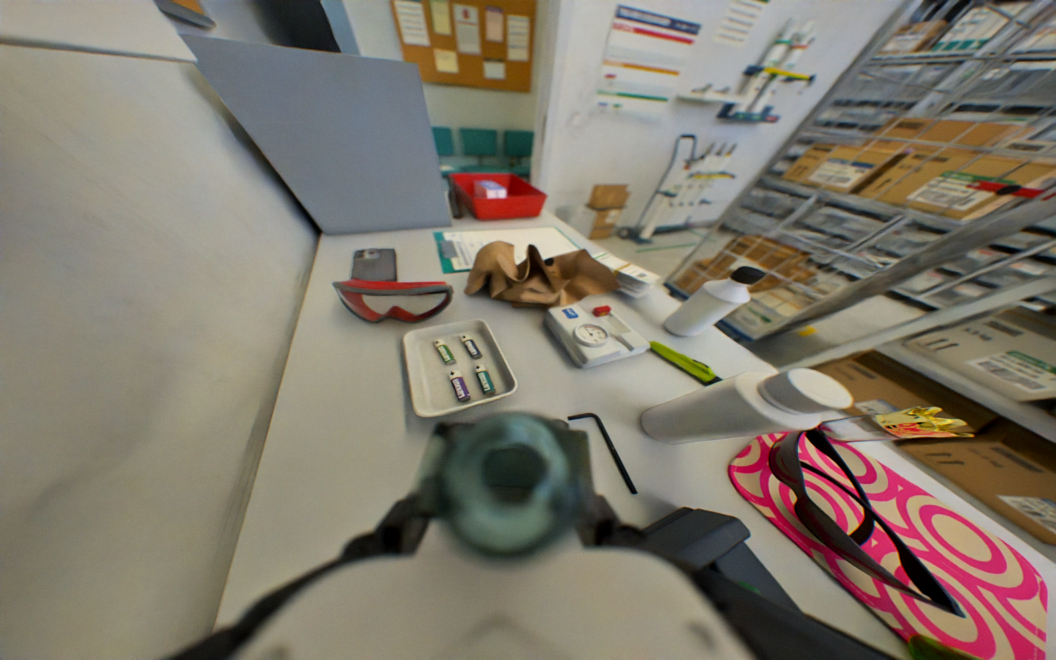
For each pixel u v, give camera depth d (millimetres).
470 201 611
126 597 138
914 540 203
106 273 179
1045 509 747
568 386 294
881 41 719
